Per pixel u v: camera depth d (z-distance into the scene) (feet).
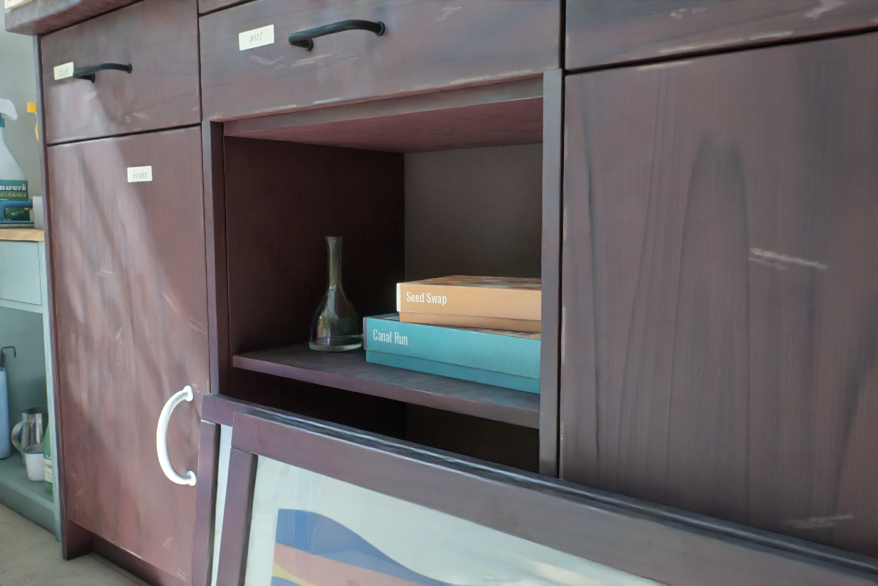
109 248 3.568
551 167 2.013
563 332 2.031
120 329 3.565
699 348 1.797
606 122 1.901
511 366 2.470
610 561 1.827
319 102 2.565
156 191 3.264
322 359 3.014
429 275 3.842
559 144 1.992
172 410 3.158
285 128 2.796
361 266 3.692
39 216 4.595
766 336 1.697
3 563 4.107
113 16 3.371
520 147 3.433
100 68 3.267
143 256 3.378
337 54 2.491
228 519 2.774
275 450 2.639
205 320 3.108
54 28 3.733
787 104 1.629
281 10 2.650
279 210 3.275
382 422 3.884
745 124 1.688
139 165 3.335
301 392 3.439
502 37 2.077
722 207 1.735
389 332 2.852
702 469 1.817
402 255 3.923
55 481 4.330
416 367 2.778
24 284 4.361
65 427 4.030
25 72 5.677
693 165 1.770
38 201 4.585
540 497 1.962
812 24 1.586
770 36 1.640
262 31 2.720
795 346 1.660
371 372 2.758
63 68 3.705
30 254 4.276
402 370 2.794
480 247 3.623
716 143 1.732
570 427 2.042
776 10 1.628
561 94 1.977
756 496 1.740
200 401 3.181
